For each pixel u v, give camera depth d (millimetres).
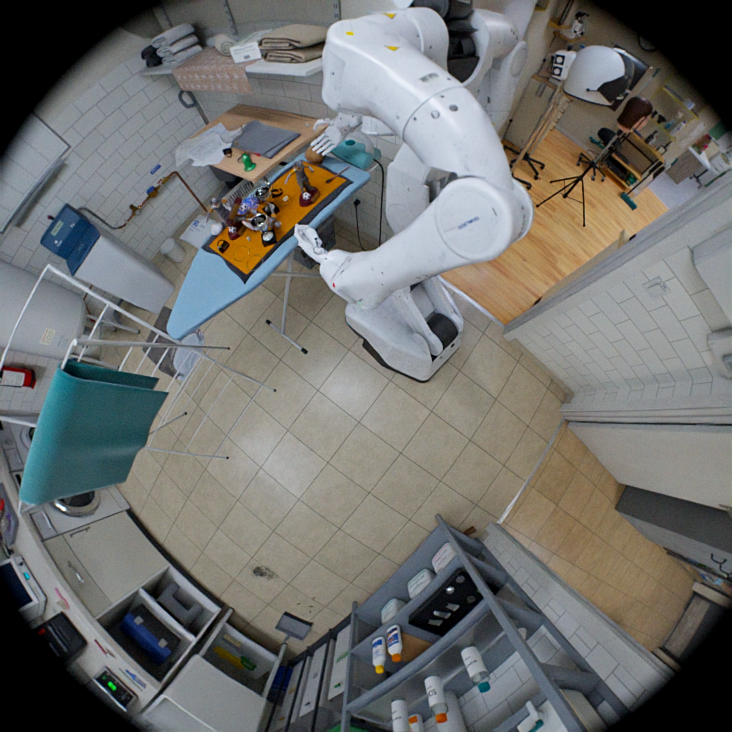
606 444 1280
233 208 641
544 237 1804
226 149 790
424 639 899
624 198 1953
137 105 697
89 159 689
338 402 1581
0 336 514
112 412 470
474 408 1585
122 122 702
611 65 487
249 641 1117
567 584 692
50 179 561
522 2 333
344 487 1505
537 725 214
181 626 887
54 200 648
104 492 1264
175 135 1065
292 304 1671
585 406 1327
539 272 1745
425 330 1138
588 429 1349
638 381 934
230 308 1665
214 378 1591
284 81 704
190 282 763
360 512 1482
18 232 546
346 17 363
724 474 495
